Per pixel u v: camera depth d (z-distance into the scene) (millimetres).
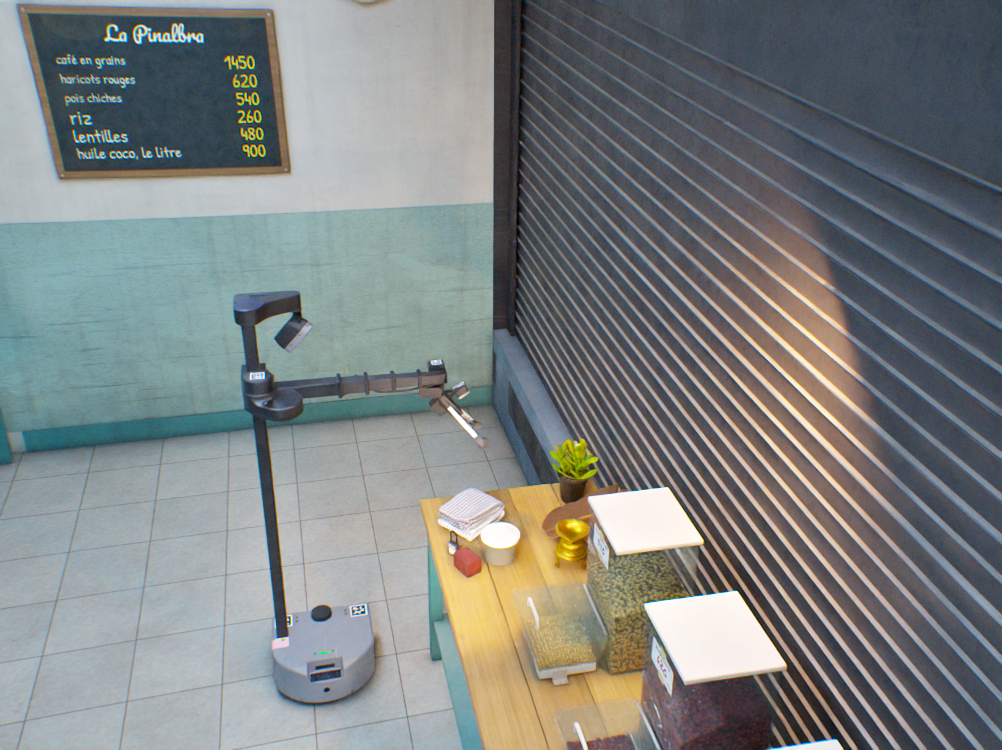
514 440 4916
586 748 2314
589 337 3909
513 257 4915
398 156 4654
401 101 4545
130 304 4690
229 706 3518
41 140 4300
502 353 4995
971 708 1882
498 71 4583
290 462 4848
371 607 3952
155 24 4172
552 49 4039
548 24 4068
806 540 2370
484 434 5101
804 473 2361
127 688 3595
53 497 4585
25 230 4445
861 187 2036
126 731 3432
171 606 3957
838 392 2169
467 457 4908
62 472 4759
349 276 4863
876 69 1770
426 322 5070
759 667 2200
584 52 3650
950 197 1786
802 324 2298
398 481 4717
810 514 2345
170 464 4823
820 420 2269
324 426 5146
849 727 2299
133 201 4487
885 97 1751
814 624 2393
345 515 4477
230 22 4226
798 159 2258
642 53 3107
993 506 1757
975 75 1540
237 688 3589
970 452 1795
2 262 4486
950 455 1832
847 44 1848
